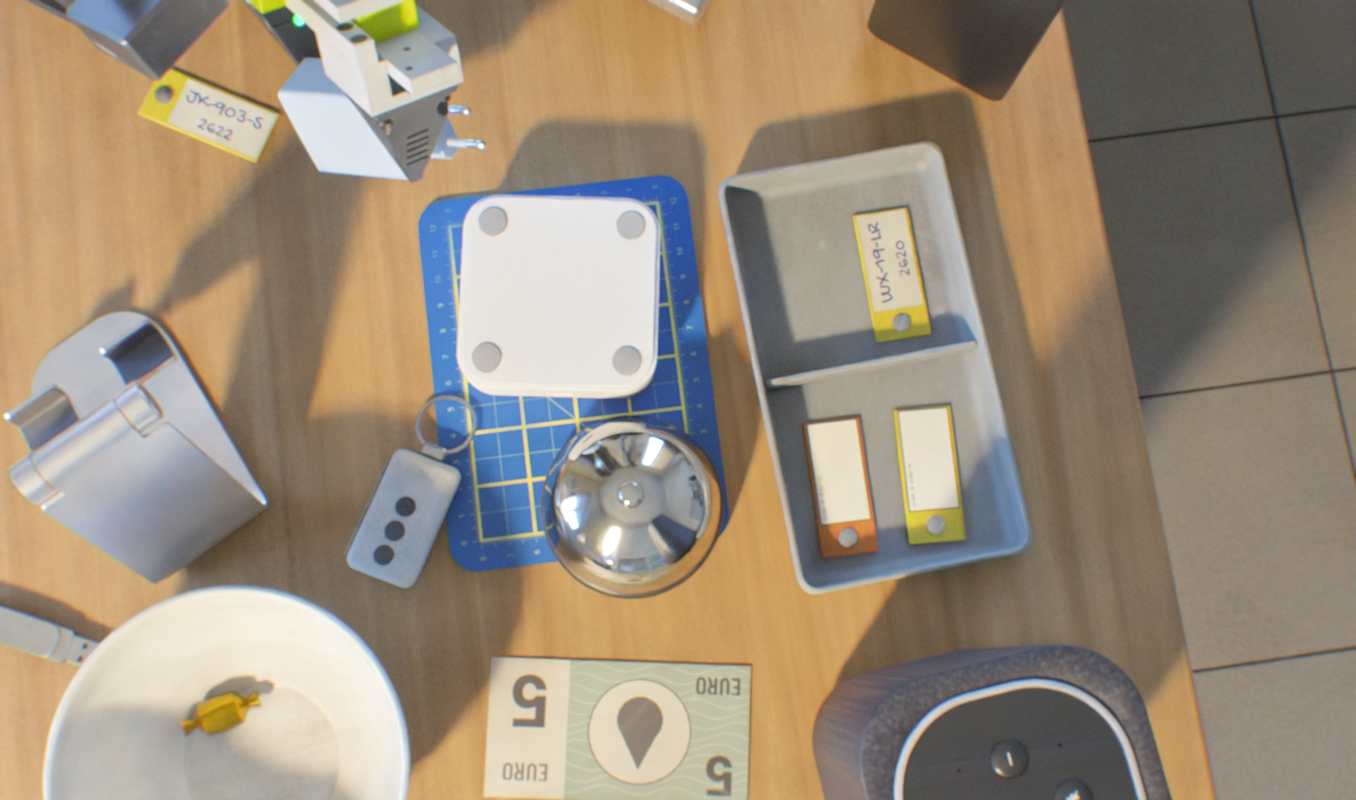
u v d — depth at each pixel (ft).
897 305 2.401
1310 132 5.797
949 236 2.396
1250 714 5.393
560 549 2.248
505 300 2.289
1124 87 5.813
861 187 2.444
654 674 2.304
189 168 2.436
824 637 2.324
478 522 2.336
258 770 2.243
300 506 2.342
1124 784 1.741
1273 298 5.676
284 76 2.468
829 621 2.329
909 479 2.351
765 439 2.378
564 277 2.297
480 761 2.279
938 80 2.494
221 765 2.243
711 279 2.423
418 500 2.292
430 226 2.420
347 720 2.232
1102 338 2.421
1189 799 2.293
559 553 2.259
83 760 2.117
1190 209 5.731
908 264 2.414
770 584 2.337
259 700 2.248
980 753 1.743
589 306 2.290
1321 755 5.372
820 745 2.138
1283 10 5.887
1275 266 5.699
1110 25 5.858
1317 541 5.511
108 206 2.422
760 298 2.406
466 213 2.425
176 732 2.231
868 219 2.426
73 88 2.456
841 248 2.424
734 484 2.364
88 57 2.466
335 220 2.426
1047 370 2.409
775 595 2.334
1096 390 2.405
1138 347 5.631
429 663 2.303
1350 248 5.717
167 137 2.445
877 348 2.396
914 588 2.341
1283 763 5.364
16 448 2.348
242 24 2.483
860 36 2.505
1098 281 2.438
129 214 2.420
